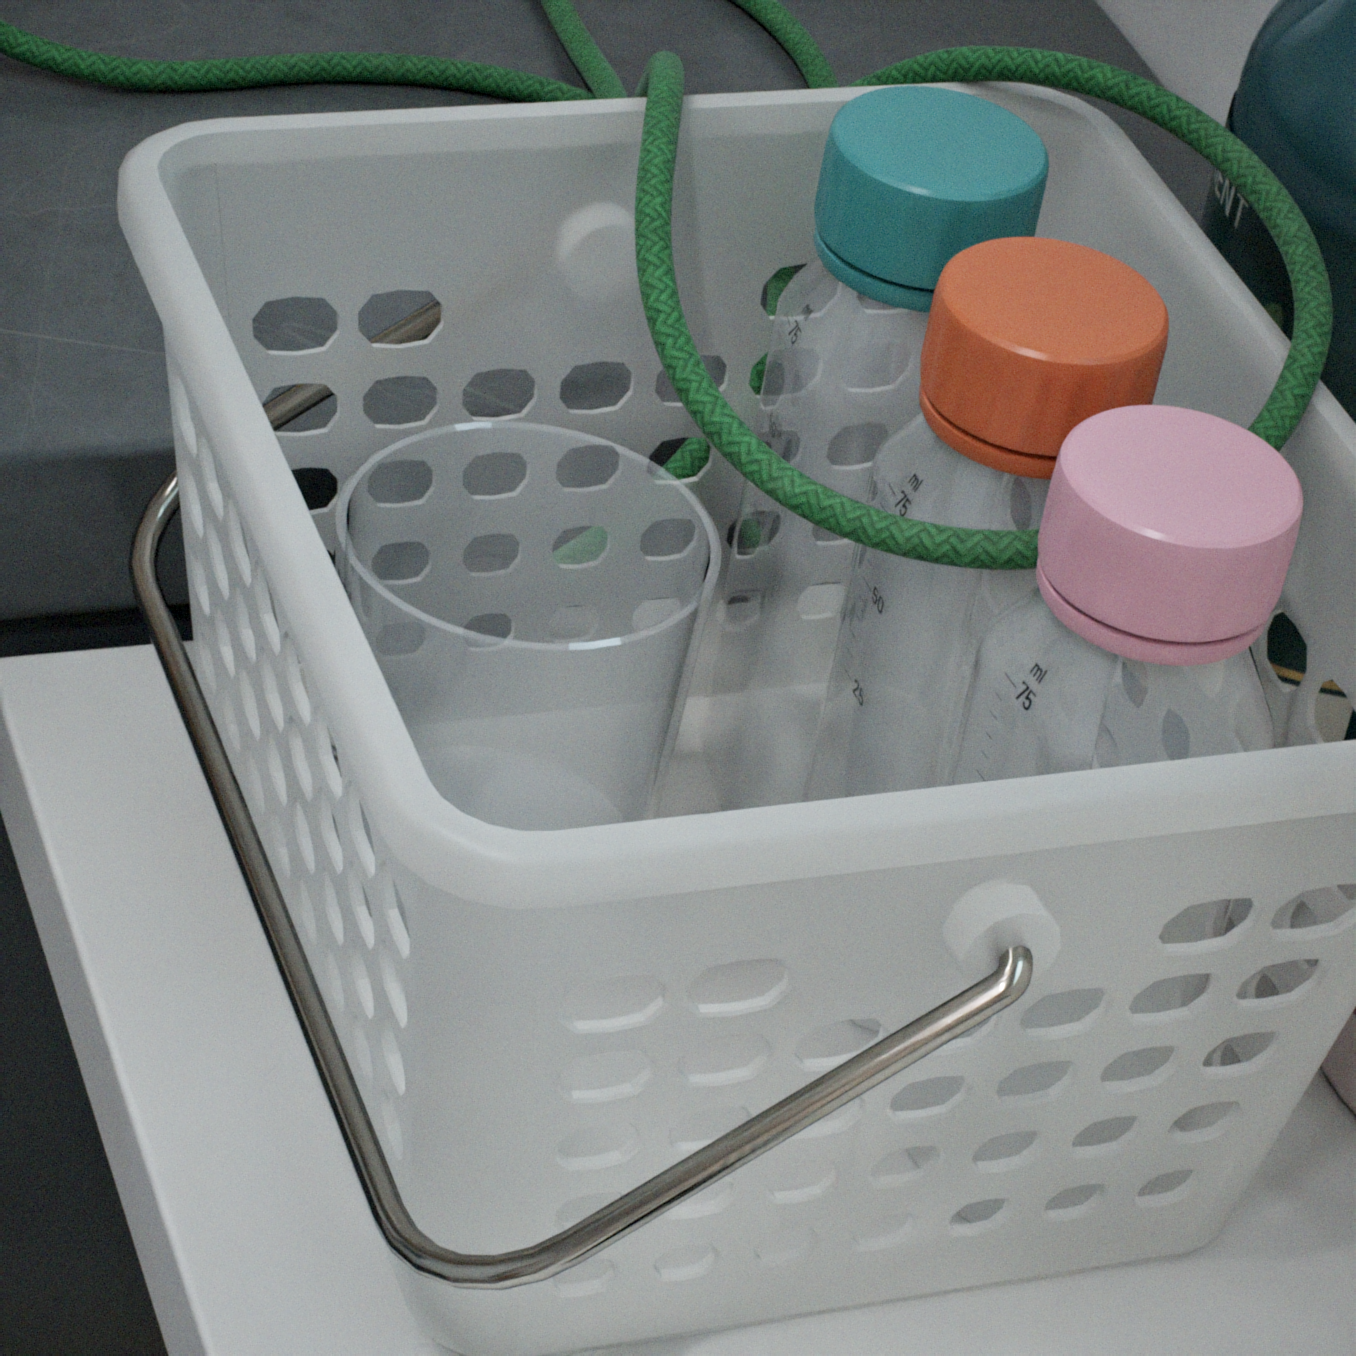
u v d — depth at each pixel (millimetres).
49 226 616
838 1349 496
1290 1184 531
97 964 533
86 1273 678
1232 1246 520
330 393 558
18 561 579
